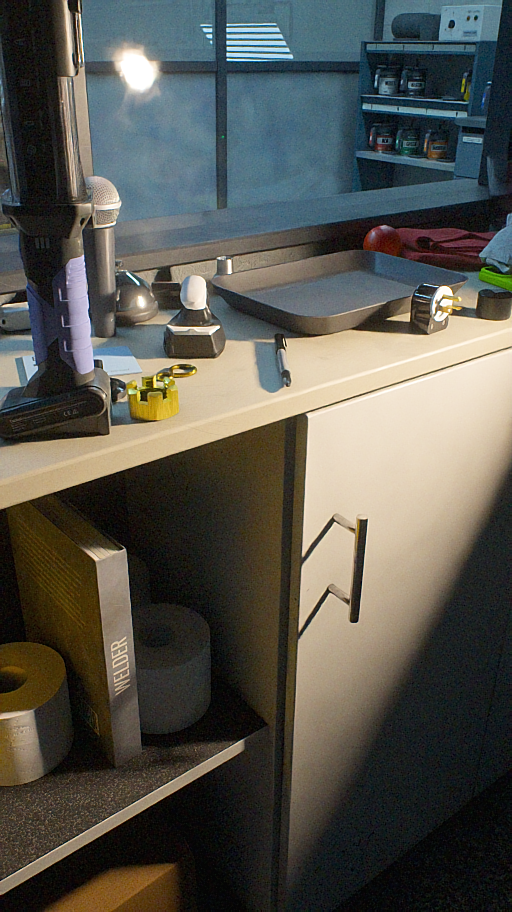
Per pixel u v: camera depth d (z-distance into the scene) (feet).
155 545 3.464
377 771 3.560
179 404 2.234
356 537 2.569
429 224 4.221
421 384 2.682
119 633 2.626
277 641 2.839
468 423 2.950
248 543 2.812
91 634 2.655
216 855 3.894
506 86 4.445
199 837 4.016
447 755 3.967
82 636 2.729
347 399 2.511
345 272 3.474
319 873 3.586
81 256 1.883
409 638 3.285
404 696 3.450
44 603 2.941
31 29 1.627
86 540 2.568
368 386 2.510
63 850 2.597
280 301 3.092
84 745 2.958
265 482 2.613
